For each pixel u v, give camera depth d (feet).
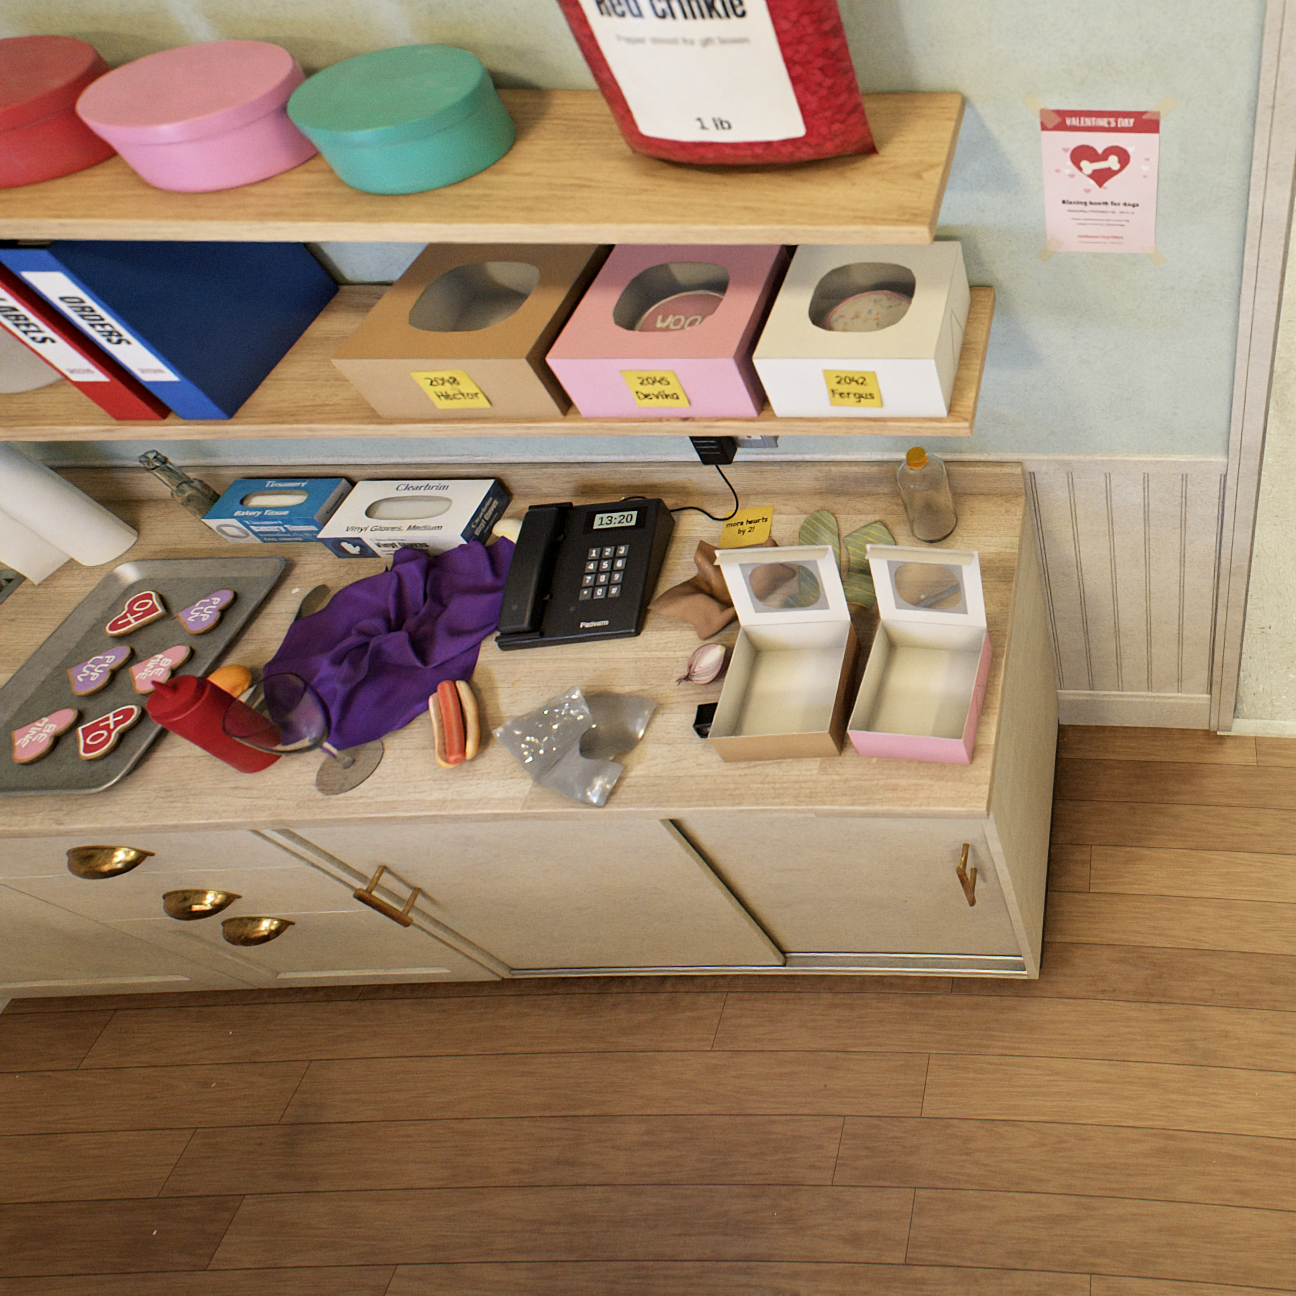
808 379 3.745
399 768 4.592
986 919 5.775
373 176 3.299
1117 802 7.136
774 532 5.329
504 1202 5.948
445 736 4.598
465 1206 5.952
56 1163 6.253
